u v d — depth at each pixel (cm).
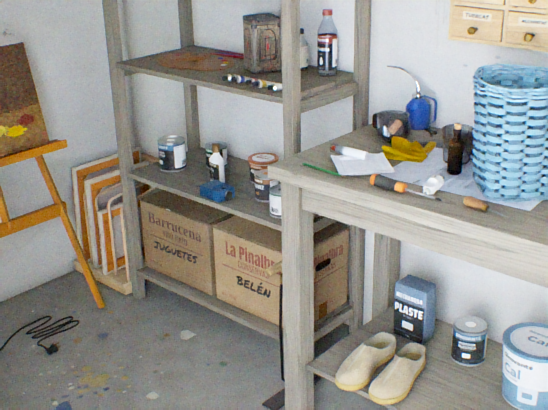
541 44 204.1
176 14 320.0
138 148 354.5
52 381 278.7
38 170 329.6
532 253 175.3
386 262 271.8
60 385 276.4
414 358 245.6
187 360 288.8
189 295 305.3
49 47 319.1
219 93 317.3
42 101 322.9
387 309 276.4
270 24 264.5
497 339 263.3
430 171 215.4
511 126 184.9
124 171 308.5
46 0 312.9
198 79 264.5
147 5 330.3
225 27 303.6
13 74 285.7
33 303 330.0
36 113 292.8
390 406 227.3
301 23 277.8
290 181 219.2
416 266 276.9
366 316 300.7
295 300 237.1
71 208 347.2
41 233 338.6
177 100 336.3
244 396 268.2
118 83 294.6
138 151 355.1
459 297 268.5
